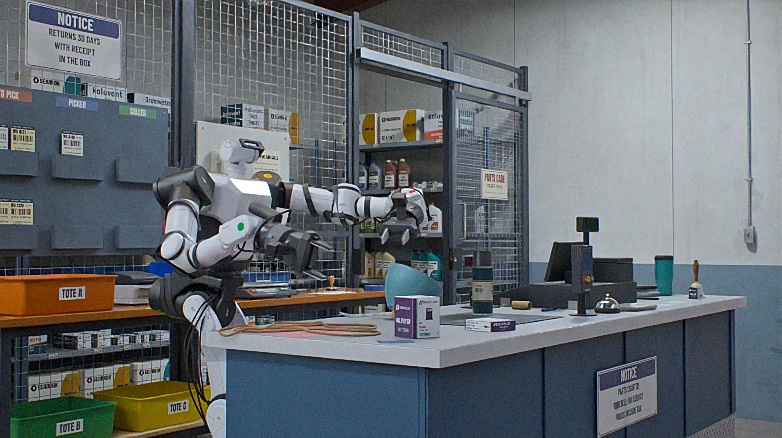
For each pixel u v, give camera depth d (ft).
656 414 10.811
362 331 8.111
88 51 12.931
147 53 22.165
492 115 21.937
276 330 8.079
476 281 9.862
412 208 9.856
